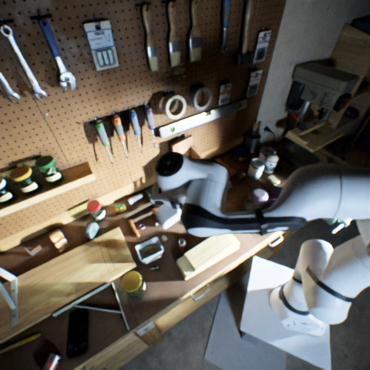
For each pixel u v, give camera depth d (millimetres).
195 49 878
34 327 815
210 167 484
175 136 1171
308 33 1262
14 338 792
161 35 812
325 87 1252
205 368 1378
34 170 874
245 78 1177
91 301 873
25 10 585
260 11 970
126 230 1105
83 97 802
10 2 561
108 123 920
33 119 759
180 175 465
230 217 430
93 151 964
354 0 1295
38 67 677
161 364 1400
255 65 1157
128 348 1049
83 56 722
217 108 1181
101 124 864
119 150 1035
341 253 560
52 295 876
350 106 1874
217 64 1025
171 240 1056
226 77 1103
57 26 640
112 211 1193
